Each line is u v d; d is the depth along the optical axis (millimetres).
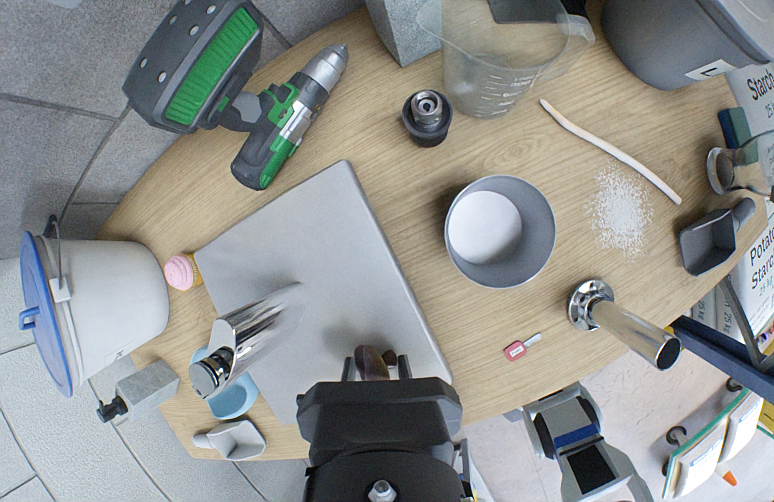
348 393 173
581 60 270
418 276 331
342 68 303
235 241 289
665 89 238
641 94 256
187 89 135
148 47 120
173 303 414
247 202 366
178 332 418
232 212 372
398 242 332
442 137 272
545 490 1169
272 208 277
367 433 139
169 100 126
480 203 309
